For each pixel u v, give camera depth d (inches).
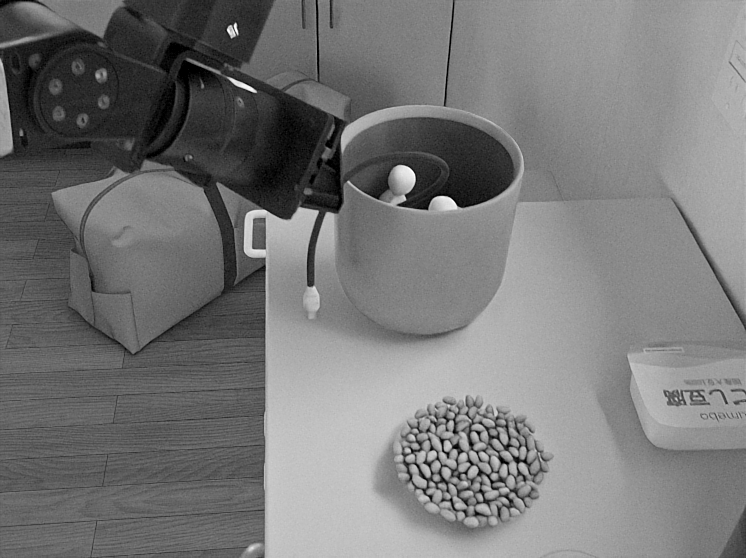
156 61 18.21
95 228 69.98
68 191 72.20
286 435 28.06
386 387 29.68
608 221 36.85
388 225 27.15
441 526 25.77
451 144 31.66
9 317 78.97
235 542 62.93
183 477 66.89
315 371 30.12
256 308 80.80
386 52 91.19
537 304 32.94
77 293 77.21
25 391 72.67
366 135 30.64
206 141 19.79
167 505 65.03
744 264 32.87
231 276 79.70
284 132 21.77
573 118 52.33
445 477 26.07
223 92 20.07
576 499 26.60
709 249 35.63
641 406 28.40
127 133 17.82
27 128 16.36
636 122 42.71
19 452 68.13
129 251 69.97
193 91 19.13
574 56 51.68
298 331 31.51
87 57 16.26
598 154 48.26
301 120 21.84
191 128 19.26
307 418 28.59
